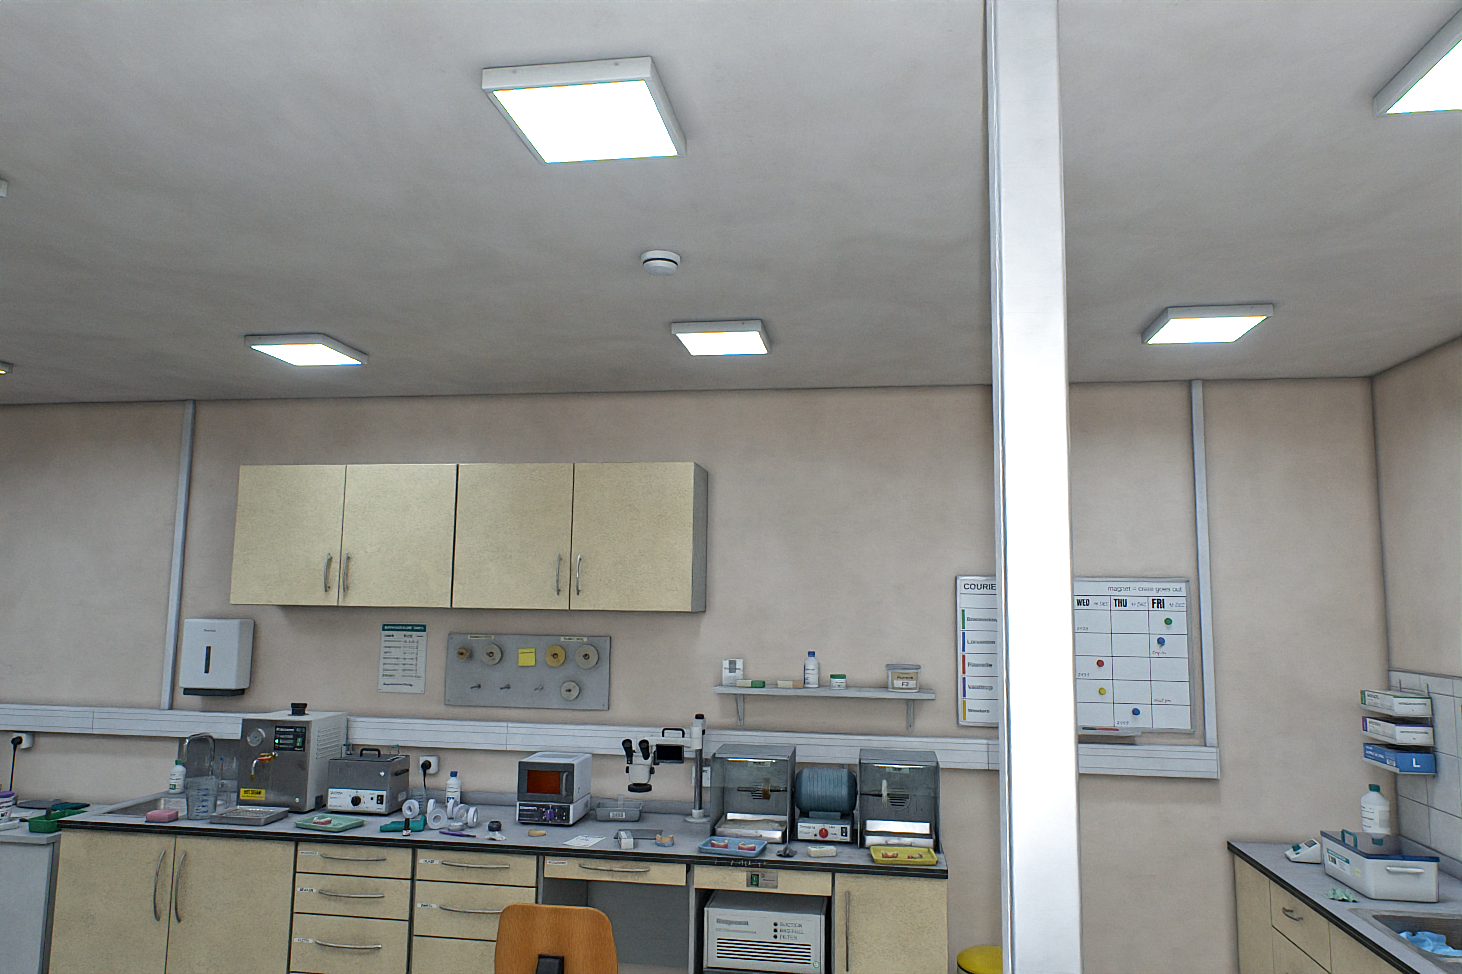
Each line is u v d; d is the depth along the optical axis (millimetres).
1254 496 3760
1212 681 3683
